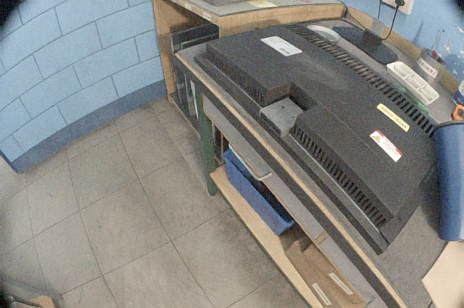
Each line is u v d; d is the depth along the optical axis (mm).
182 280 994
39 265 924
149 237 1104
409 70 605
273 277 1016
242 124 461
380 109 394
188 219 1170
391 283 281
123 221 1141
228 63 467
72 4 817
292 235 916
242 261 1059
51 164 1315
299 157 386
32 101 1030
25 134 1121
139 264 1020
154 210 1190
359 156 328
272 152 426
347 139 346
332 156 340
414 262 293
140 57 1344
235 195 1012
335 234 354
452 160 280
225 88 492
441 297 243
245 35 524
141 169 1325
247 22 683
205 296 956
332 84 425
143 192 1244
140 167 1332
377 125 369
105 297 900
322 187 367
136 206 1195
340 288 636
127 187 1256
